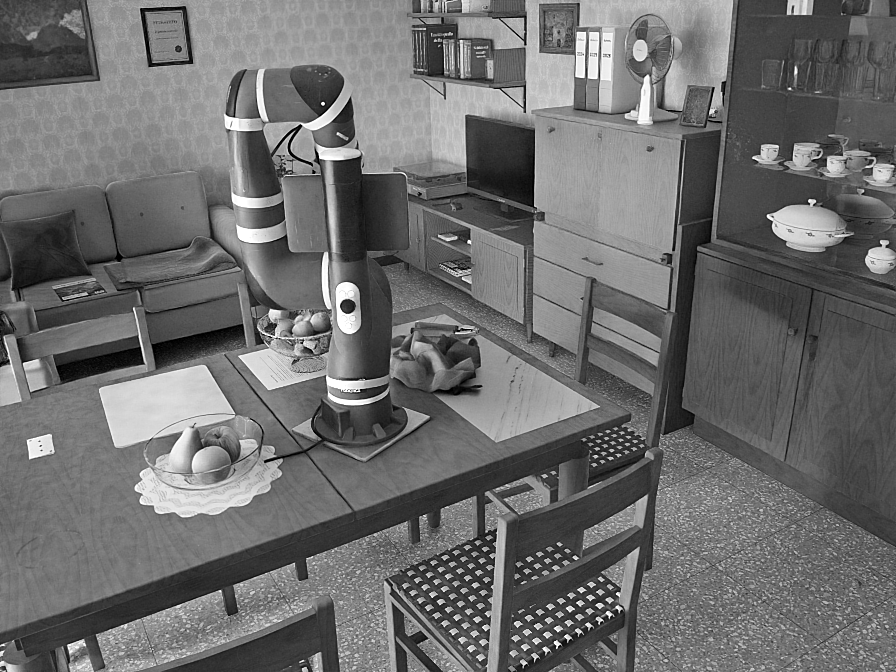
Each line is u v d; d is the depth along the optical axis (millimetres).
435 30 4584
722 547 2548
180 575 1346
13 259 3771
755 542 2565
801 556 2491
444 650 1612
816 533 2595
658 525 2668
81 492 1573
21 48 3873
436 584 1756
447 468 1623
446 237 4613
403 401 1900
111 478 1618
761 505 2750
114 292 3704
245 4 4365
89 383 2284
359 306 1635
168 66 4267
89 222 4052
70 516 1498
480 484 1724
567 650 1591
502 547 1334
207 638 2240
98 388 2009
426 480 1585
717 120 3075
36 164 4090
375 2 4743
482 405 1868
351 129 1598
